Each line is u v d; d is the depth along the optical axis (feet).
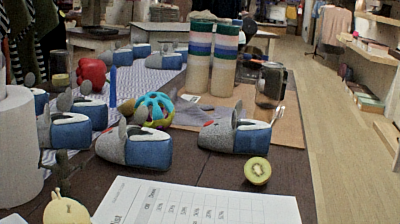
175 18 10.219
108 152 1.797
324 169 7.638
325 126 10.404
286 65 19.523
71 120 1.880
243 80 3.930
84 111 2.162
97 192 1.567
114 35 8.076
